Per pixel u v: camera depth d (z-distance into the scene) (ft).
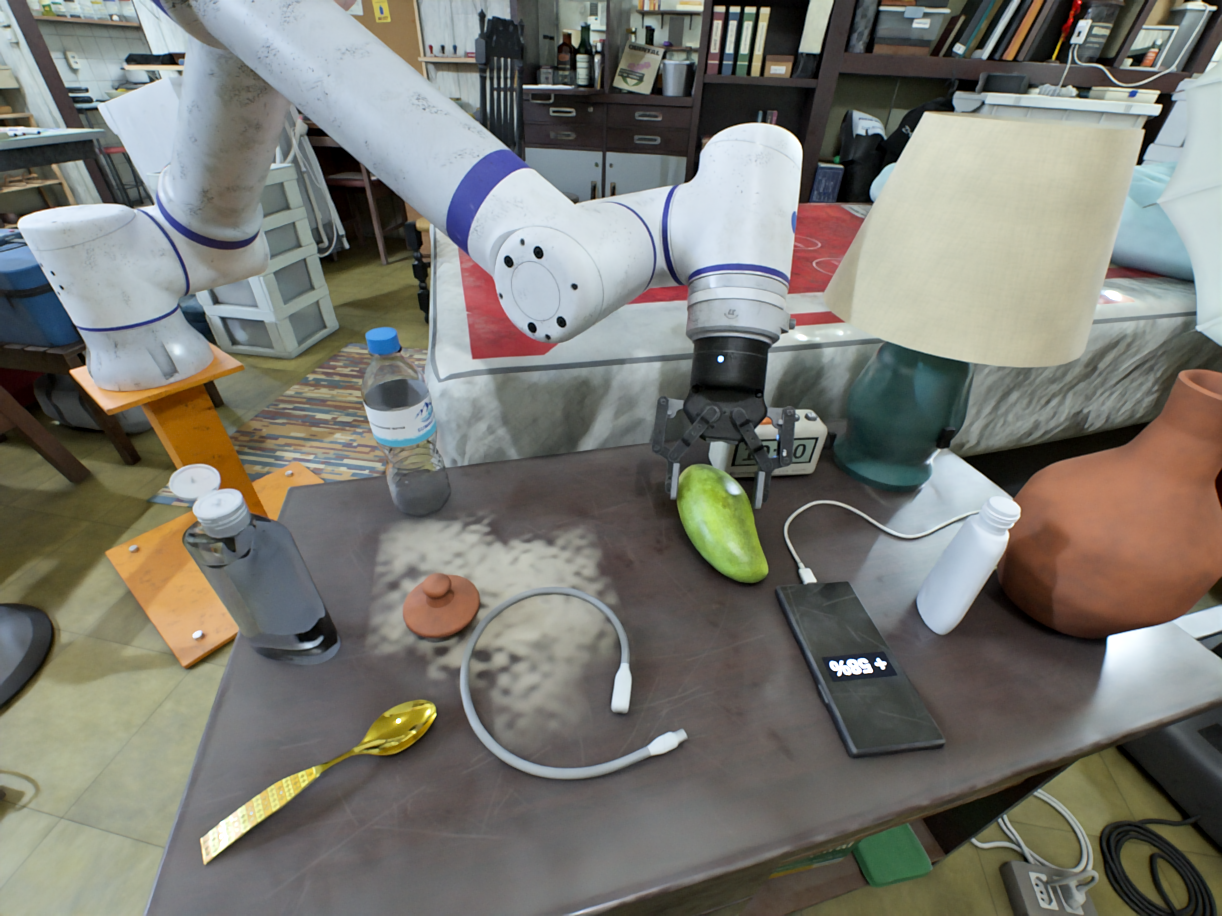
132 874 2.531
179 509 4.654
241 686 1.317
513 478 2.031
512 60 6.672
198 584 3.926
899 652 1.458
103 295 2.788
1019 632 1.521
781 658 1.433
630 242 1.550
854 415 2.000
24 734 3.042
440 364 1.999
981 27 7.748
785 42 8.882
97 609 3.772
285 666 1.366
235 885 0.991
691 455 2.190
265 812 1.058
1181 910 2.510
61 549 4.223
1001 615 1.569
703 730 1.268
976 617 1.561
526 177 1.447
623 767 1.178
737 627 1.511
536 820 1.102
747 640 1.477
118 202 7.239
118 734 3.070
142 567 4.038
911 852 2.439
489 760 1.197
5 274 4.066
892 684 1.341
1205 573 1.224
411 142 1.431
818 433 1.957
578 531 1.808
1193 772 2.767
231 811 1.093
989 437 2.992
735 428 1.693
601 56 8.941
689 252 1.668
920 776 1.193
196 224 2.885
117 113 8.004
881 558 1.747
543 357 2.055
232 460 3.754
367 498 1.911
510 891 1.003
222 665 3.459
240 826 1.046
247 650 1.400
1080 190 1.278
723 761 1.211
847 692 1.320
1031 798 2.943
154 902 0.964
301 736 1.224
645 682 1.365
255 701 1.287
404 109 1.426
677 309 2.459
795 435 1.949
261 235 3.374
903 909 2.526
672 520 1.867
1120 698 1.358
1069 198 1.286
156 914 0.950
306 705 1.285
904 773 1.198
